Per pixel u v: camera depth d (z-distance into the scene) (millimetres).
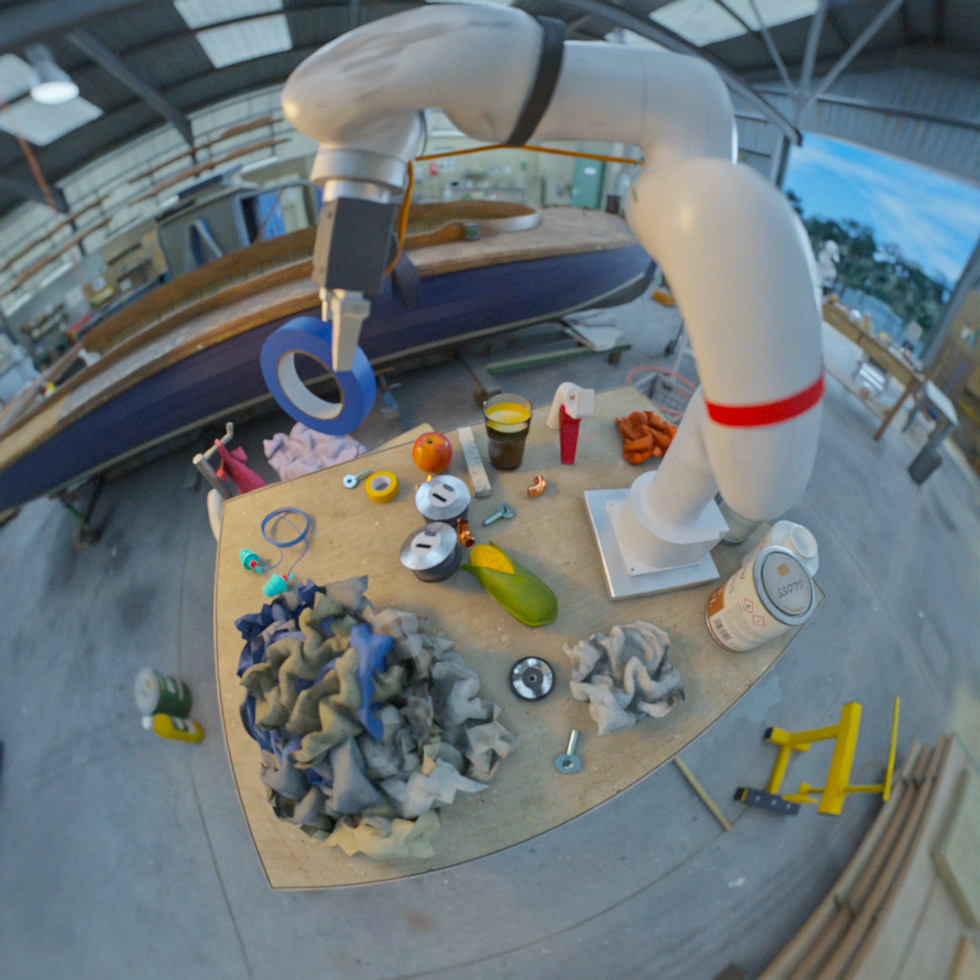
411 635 324
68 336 3579
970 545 1092
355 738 249
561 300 1455
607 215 1790
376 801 207
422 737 266
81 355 1179
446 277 1015
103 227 2854
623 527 448
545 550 480
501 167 7015
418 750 256
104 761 426
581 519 516
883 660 808
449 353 2045
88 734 460
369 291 212
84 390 587
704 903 370
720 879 422
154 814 392
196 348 717
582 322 2721
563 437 569
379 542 480
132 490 1409
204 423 1067
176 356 691
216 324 730
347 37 70
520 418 514
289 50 2173
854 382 2251
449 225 1018
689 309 138
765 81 2460
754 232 93
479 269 1051
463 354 1980
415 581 442
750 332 124
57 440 548
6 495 464
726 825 557
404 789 223
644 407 718
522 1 2025
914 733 491
